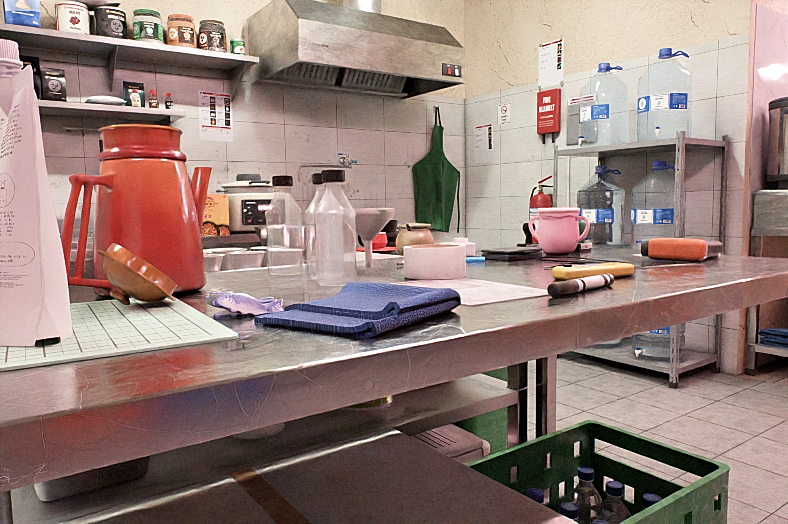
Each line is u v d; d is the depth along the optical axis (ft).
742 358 10.589
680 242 3.439
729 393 9.538
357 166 13.902
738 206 10.265
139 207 2.454
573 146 12.968
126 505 2.803
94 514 2.726
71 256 3.893
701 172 10.741
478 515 2.649
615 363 11.413
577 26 12.673
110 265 2.120
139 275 2.083
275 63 11.203
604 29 12.150
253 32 11.929
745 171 10.164
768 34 10.273
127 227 2.444
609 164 12.272
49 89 9.558
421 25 12.494
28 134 1.551
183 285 2.543
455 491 2.873
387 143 14.347
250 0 12.156
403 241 4.960
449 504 2.751
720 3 10.273
